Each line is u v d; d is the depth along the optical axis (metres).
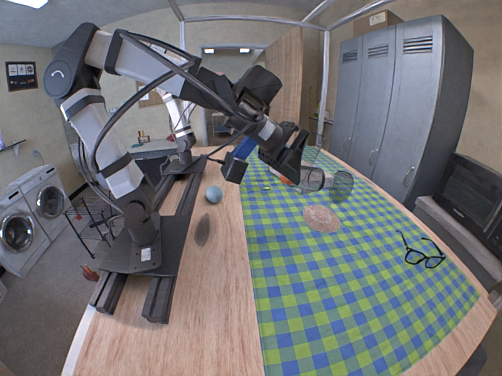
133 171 0.277
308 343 0.212
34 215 1.141
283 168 0.331
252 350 0.211
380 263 0.334
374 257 0.353
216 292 0.310
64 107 0.164
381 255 0.355
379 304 0.246
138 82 1.939
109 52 0.156
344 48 0.931
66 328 0.666
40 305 0.716
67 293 0.913
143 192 0.283
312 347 0.205
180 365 0.183
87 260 1.264
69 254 1.279
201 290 0.313
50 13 0.560
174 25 1.590
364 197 0.610
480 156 0.377
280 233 0.457
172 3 0.521
